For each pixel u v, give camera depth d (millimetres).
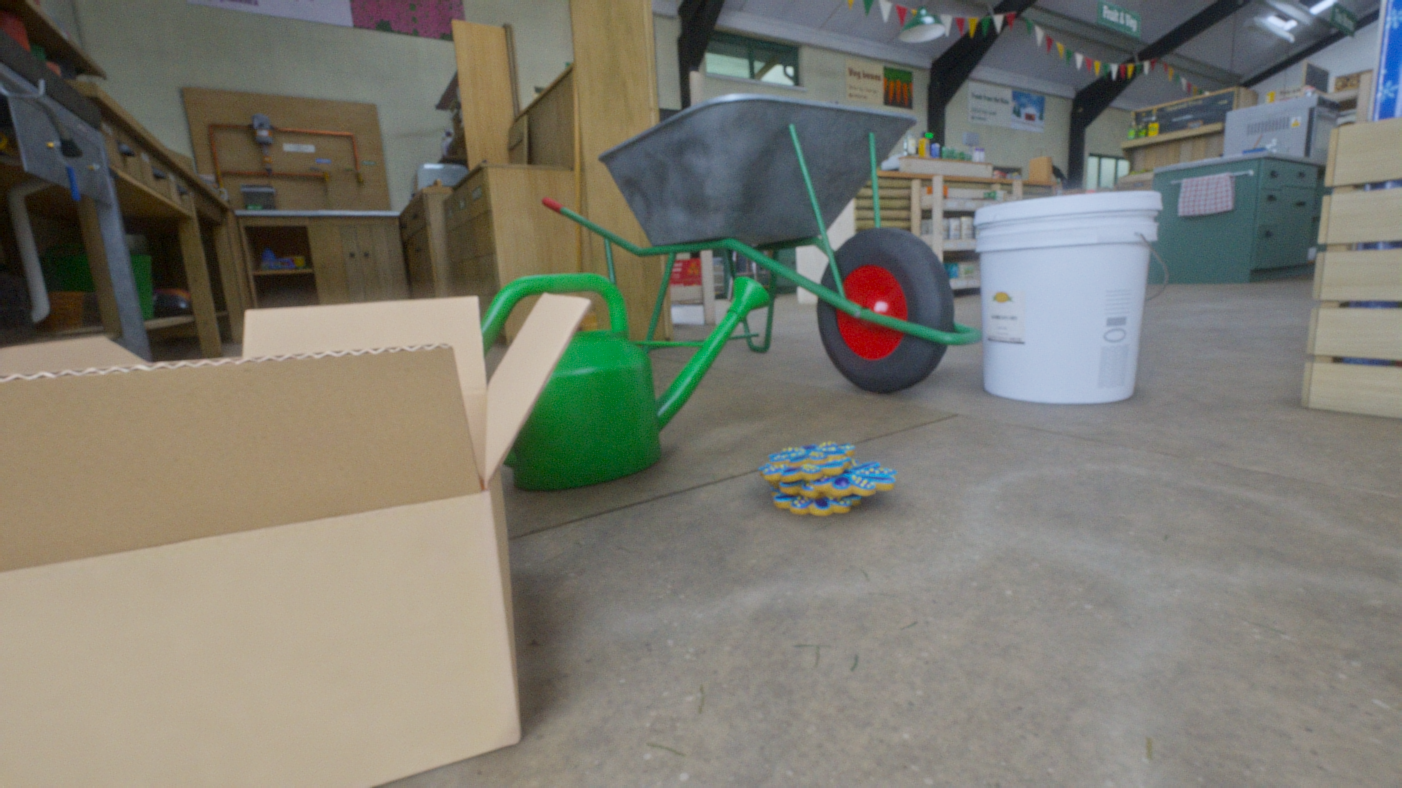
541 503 747
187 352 3375
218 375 216
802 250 4617
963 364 1572
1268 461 751
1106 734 340
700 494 747
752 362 1813
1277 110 4773
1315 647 403
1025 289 1095
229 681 299
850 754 336
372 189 4928
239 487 266
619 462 818
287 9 4531
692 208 1423
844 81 7593
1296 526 575
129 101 4130
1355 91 5213
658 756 342
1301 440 823
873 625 455
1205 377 1252
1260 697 361
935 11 7475
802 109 1226
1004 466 786
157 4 4152
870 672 403
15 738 272
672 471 841
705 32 5915
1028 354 1113
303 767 316
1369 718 341
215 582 291
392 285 4593
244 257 4559
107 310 1699
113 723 284
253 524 290
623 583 539
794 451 757
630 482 806
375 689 324
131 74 4121
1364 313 911
